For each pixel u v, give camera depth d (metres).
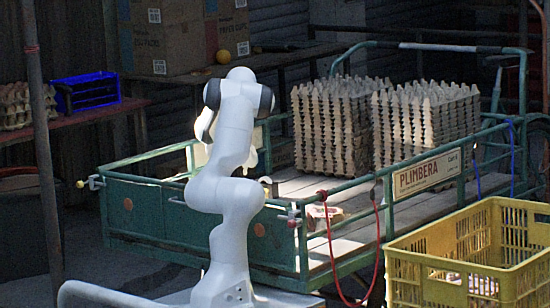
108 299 1.687
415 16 8.996
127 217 4.045
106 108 5.678
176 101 7.200
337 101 4.552
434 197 4.295
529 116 5.387
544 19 5.772
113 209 4.087
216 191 3.452
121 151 6.608
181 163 6.500
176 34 6.196
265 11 7.717
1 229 5.479
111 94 5.762
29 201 5.518
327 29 7.565
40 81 4.003
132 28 6.288
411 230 3.998
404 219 4.052
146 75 6.296
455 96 4.403
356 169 4.581
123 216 4.058
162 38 6.155
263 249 3.640
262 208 3.605
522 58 4.503
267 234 3.614
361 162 4.722
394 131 4.414
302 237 3.530
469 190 4.355
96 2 6.255
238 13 6.613
